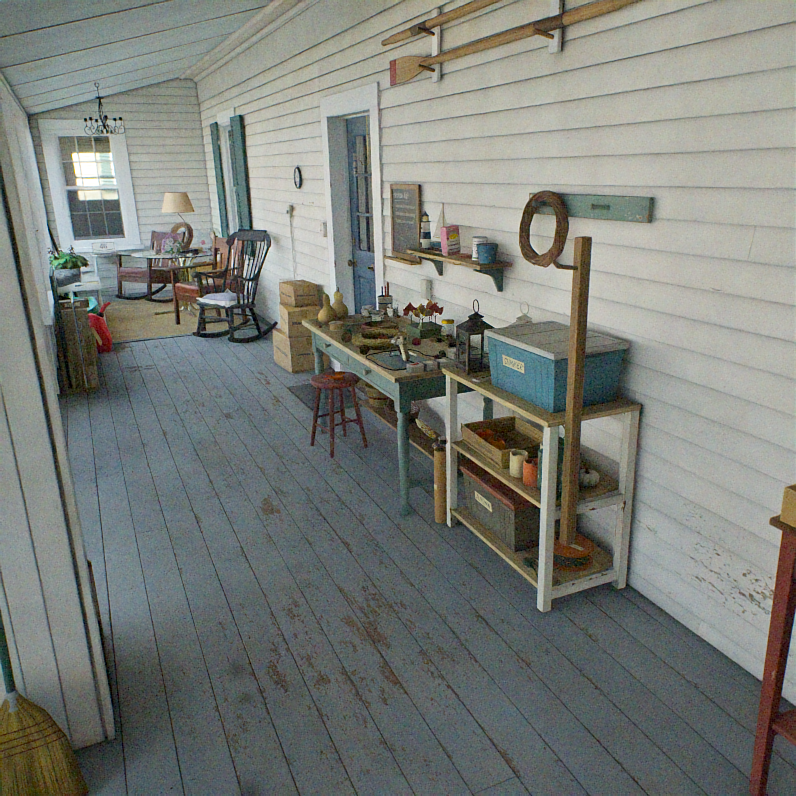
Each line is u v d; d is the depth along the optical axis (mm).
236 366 6439
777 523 1760
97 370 6424
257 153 7561
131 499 3886
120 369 6431
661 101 2459
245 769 2132
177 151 10144
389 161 4539
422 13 3869
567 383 2541
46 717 1988
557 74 2943
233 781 2093
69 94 8113
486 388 2969
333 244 5724
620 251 2749
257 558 3263
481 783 2062
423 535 3424
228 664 2577
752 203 2193
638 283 2686
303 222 6449
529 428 3318
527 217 3136
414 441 4070
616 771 2093
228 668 2557
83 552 2067
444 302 4156
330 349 4280
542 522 2718
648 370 2707
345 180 5605
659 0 2406
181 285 7972
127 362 6665
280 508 3734
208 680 2501
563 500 2673
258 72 7014
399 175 4444
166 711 2366
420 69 3845
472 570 3120
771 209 2135
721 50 2220
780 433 2217
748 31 2120
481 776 2085
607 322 2862
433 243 3889
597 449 3039
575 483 2641
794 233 2086
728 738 2204
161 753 2201
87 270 10089
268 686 2462
